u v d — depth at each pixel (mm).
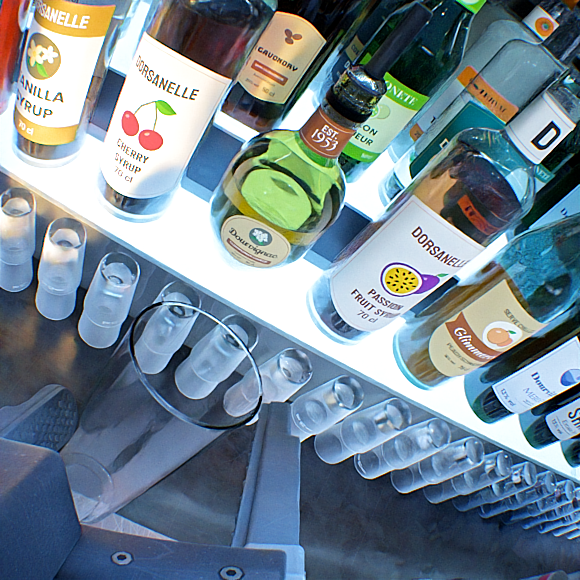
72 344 394
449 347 375
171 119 287
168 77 262
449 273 322
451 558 444
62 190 366
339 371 412
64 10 237
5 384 340
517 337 340
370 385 417
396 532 437
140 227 386
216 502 376
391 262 328
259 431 154
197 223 419
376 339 447
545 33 331
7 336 363
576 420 405
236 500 386
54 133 323
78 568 65
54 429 168
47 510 62
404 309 361
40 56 265
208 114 297
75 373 380
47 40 255
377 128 352
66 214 359
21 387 347
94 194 365
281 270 419
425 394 421
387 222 328
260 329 397
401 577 405
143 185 334
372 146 368
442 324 378
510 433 466
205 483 382
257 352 423
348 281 362
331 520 415
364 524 427
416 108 340
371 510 441
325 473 443
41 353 373
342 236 434
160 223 399
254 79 350
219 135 389
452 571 433
